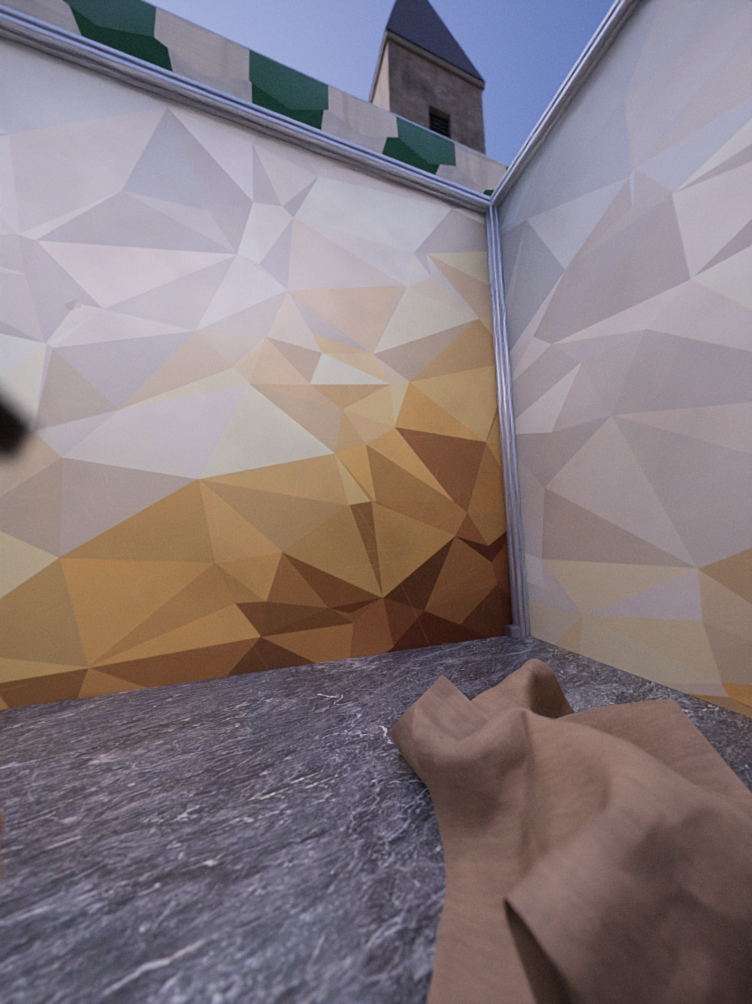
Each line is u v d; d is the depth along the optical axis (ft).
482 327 1.989
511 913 0.353
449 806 0.559
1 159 1.279
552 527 1.635
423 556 1.675
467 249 2.025
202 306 1.462
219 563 1.362
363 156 1.774
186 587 1.312
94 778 0.763
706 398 1.062
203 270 1.483
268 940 0.447
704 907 0.321
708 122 1.068
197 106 1.554
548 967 0.335
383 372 1.726
